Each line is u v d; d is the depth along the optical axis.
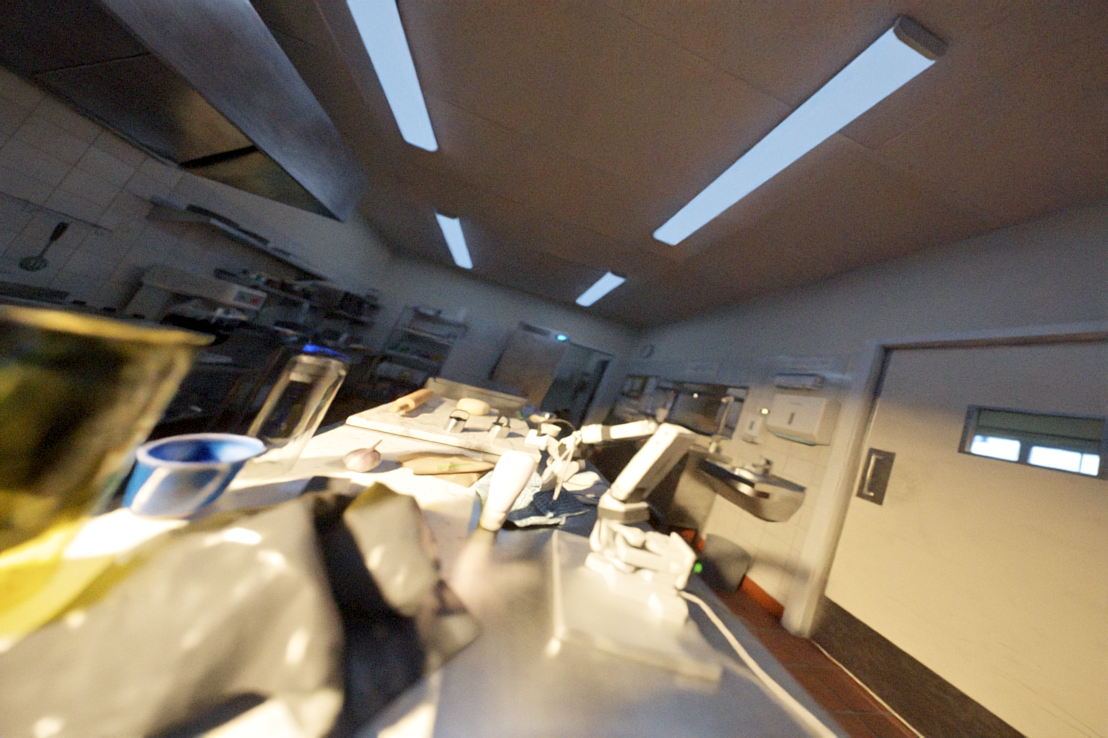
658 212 1.760
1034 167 1.016
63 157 1.155
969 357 1.228
